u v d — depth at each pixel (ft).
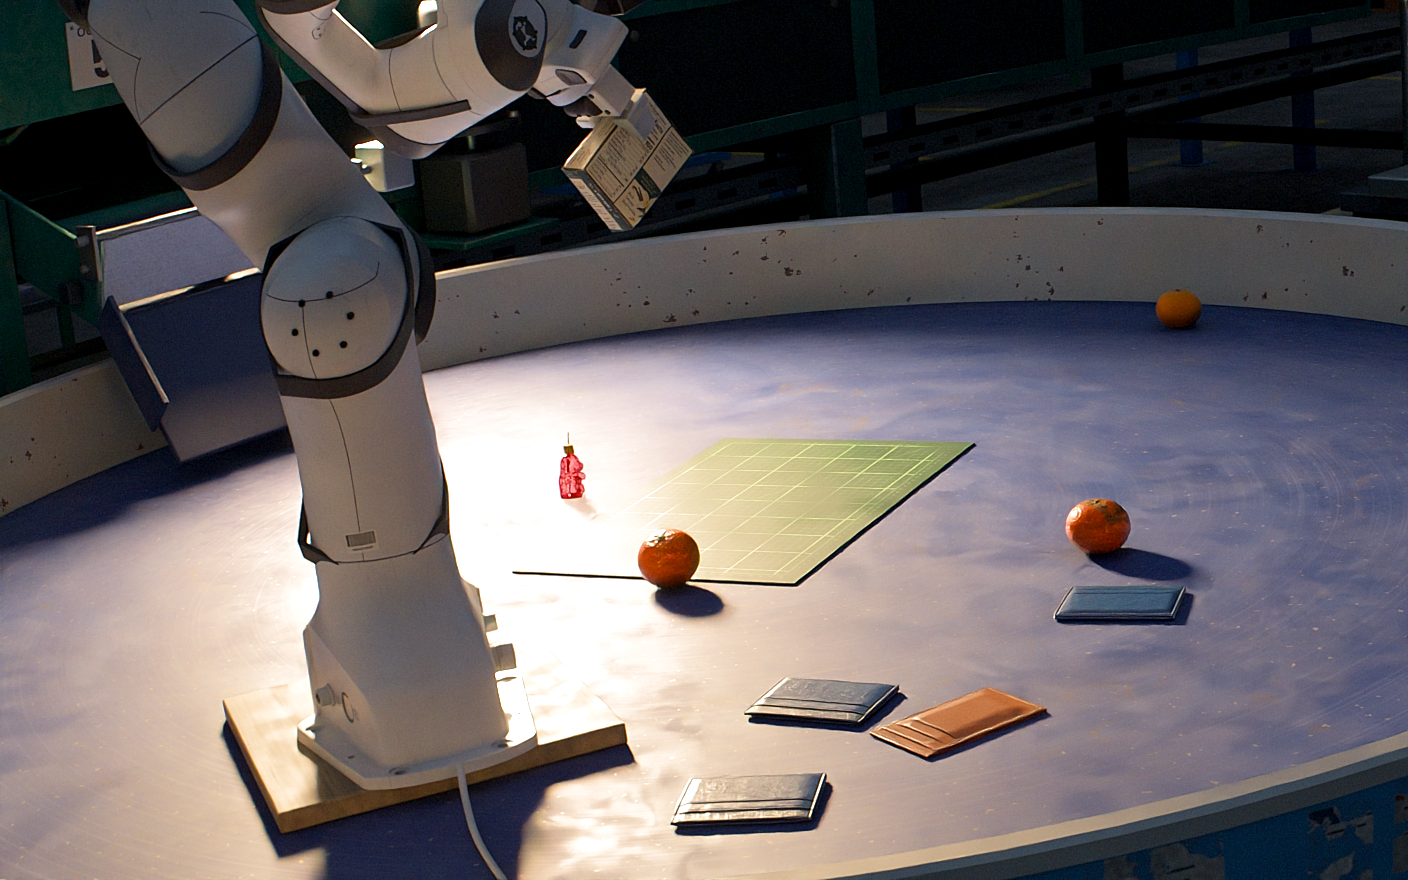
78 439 7.883
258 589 6.476
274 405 8.061
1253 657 5.677
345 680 4.998
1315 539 6.564
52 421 7.769
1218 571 6.321
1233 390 8.263
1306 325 9.251
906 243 9.982
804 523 6.869
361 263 4.656
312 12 5.415
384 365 4.763
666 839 4.738
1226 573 6.302
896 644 5.849
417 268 5.096
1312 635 5.812
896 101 12.853
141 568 6.733
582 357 9.318
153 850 4.684
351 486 4.952
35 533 7.185
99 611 6.328
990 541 6.654
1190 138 23.488
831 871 3.703
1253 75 16.587
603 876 4.567
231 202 4.720
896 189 21.170
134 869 4.587
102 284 7.656
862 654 5.786
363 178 5.027
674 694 5.552
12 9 7.906
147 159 9.751
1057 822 4.783
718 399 8.474
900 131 13.862
